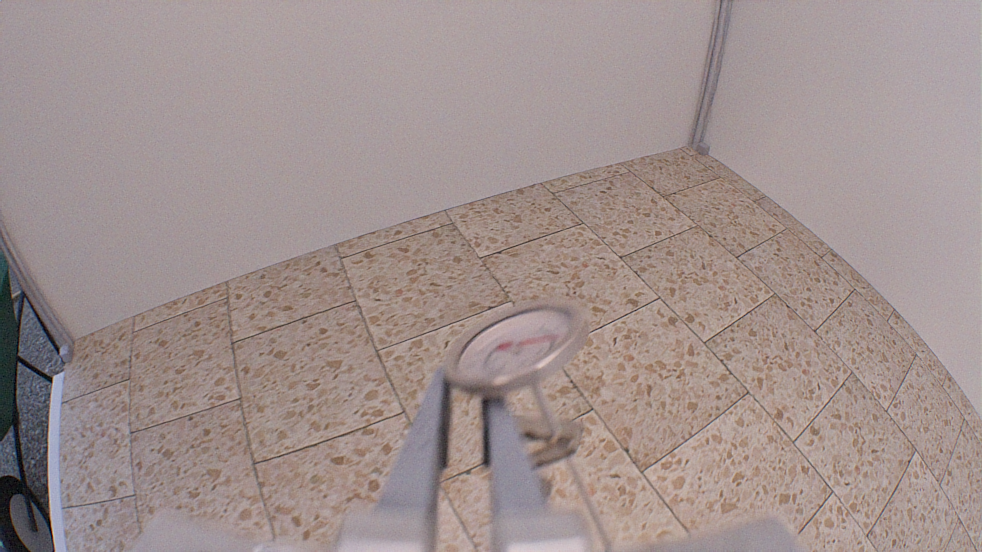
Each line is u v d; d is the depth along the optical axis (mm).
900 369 402
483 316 482
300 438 366
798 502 307
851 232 537
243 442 355
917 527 236
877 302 493
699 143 765
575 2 503
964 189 320
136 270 426
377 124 492
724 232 599
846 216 539
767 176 666
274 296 494
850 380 402
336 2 380
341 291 504
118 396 365
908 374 394
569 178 685
